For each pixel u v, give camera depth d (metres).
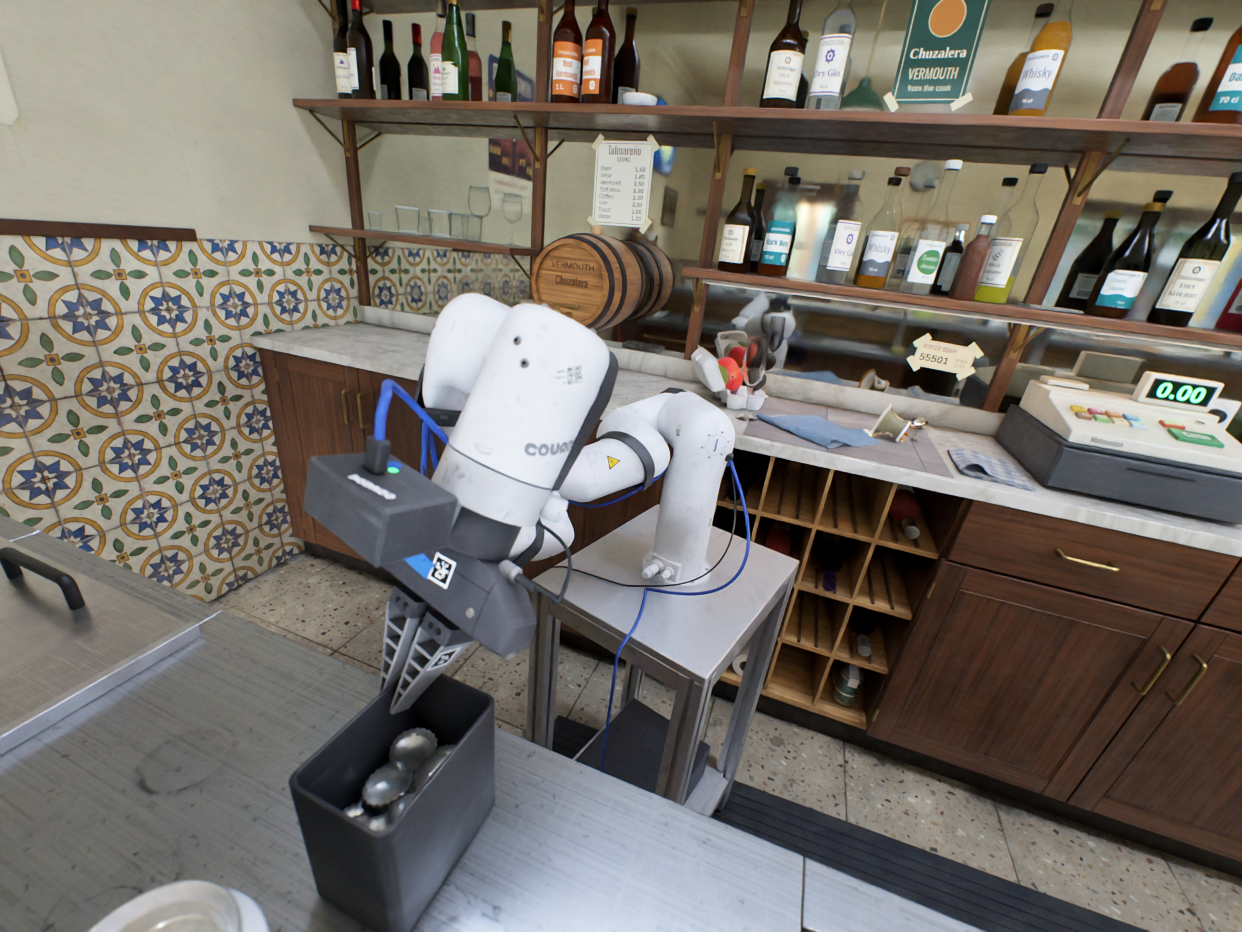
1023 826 1.374
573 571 0.916
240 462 1.833
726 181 1.530
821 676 1.522
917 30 1.262
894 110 1.333
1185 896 1.244
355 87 1.648
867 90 1.339
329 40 1.768
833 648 1.452
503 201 1.791
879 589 1.437
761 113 1.264
